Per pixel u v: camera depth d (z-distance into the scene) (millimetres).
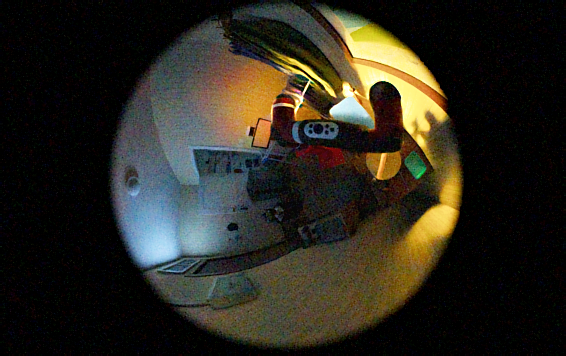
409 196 351
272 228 2253
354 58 97
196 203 1515
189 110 576
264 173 1890
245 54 240
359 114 327
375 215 688
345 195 1198
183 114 555
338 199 1287
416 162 152
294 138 319
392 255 129
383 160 286
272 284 330
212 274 379
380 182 342
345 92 491
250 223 2048
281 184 1951
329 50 133
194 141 962
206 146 1152
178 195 1222
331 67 245
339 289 150
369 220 696
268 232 2129
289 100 313
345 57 128
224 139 1248
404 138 197
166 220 594
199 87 437
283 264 647
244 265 771
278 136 363
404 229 182
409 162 189
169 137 606
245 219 2043
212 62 277
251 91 810
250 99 903
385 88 66
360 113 320
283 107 318
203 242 1136
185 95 395
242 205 1888
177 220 955
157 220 378
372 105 142
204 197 1469
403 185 222
